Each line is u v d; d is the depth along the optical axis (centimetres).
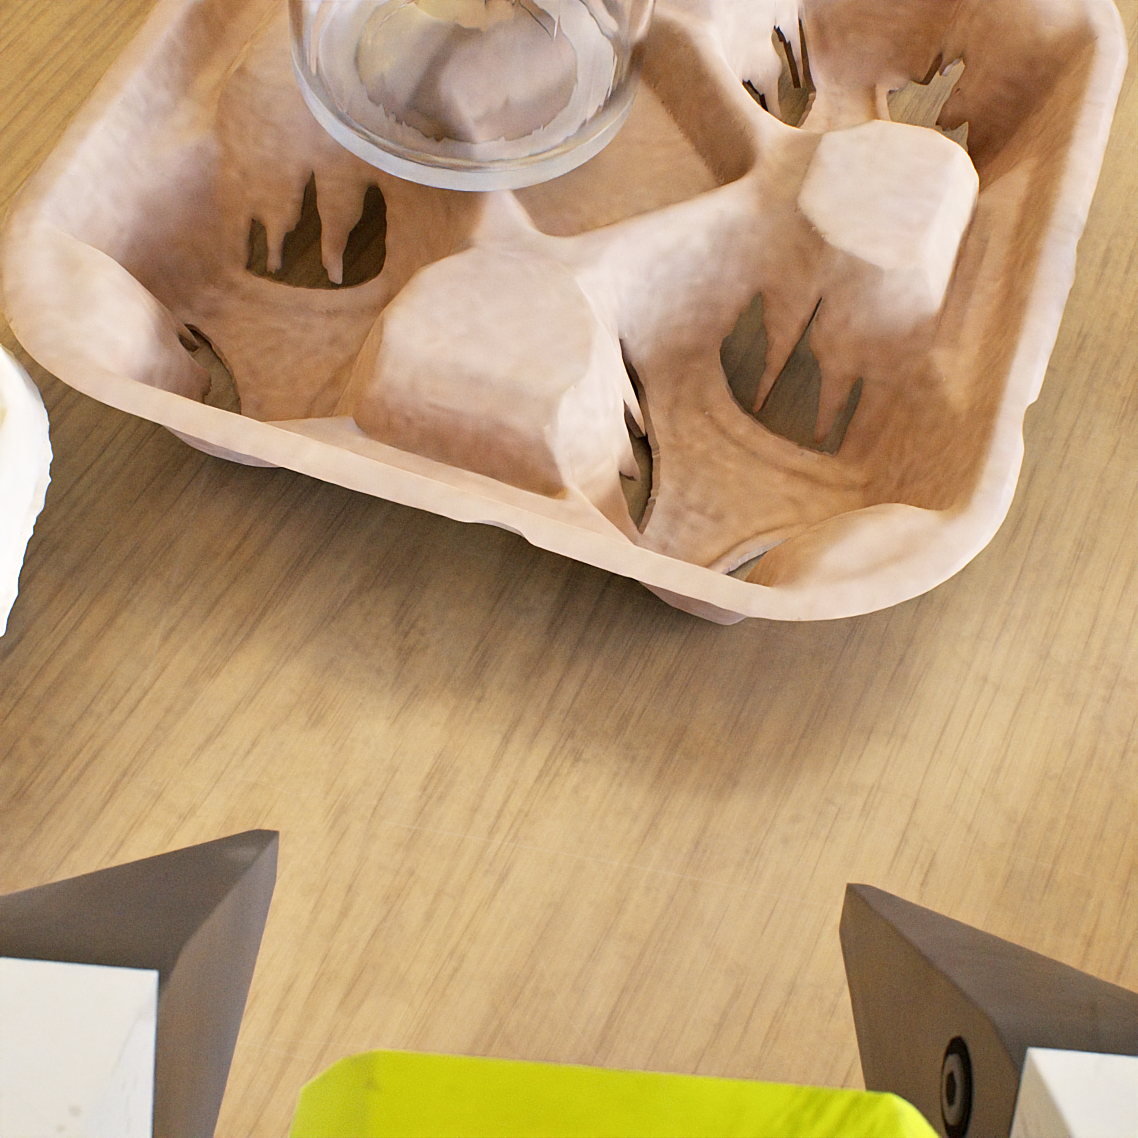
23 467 31.9
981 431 33.2
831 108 43.4
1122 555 37.1
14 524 31.5
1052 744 34.7
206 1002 14.0
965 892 32.9
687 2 38.8
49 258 34.1
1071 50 39.4
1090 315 40.7
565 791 33.6
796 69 42.1
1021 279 35.4
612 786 33.7
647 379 37.2
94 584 35.5
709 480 37.4
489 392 32.6
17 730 33.7
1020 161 39.4
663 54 38.6
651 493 36.9
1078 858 33.4
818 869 33.0
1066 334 40.3
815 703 34.9
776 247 35.6
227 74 37.1
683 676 35.0
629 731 34.3
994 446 32.7
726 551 36.4
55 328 33.1
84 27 44.0
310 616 35.3
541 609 35.7
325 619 35.3
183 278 39.0
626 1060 30.9
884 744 34.5
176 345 35.6
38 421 32.8
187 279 39.1
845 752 34.3
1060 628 36.1
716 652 35.4
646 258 35.3
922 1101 14.4
